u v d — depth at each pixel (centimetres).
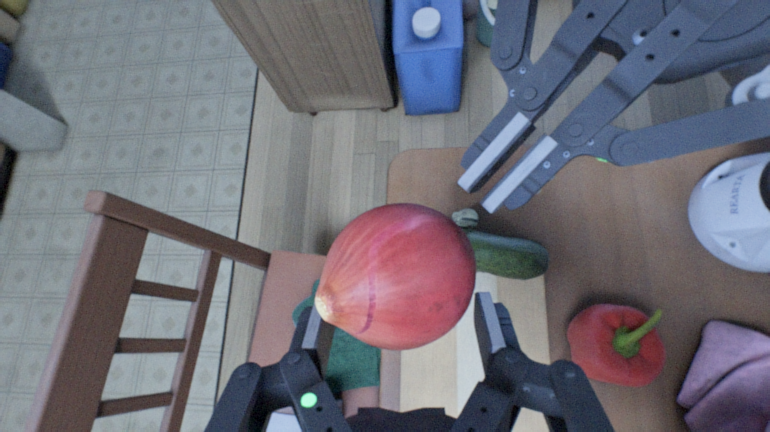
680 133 13.9
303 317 19.4
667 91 122.9
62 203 151.1
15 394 134.5
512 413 15.9
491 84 133.5
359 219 18.6
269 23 96.7
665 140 14.1
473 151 17.5
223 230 136.8
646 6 14.0
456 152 55.0
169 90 156.1
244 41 103.3
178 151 148.2
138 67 161.7
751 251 43.1
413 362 48.6
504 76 16.6
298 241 131.1
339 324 17.4
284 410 61.2
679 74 14.1
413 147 132.5
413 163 55.6
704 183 46.5
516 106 16.6
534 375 15.6
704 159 49.3
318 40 101.5
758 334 40.1
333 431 13.2
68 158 156.0
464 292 17.7
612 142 14.8
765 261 42.7
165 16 166.2
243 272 131.7
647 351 39.8
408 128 134.6
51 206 151.6
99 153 154.1
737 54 13.3
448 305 17.2
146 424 124.4
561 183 51.5
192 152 147.0
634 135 14.5
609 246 48.6
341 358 74.5
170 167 147.0
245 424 14.6
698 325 45.0
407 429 13.7
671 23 13.3
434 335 17.8
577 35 14.5
